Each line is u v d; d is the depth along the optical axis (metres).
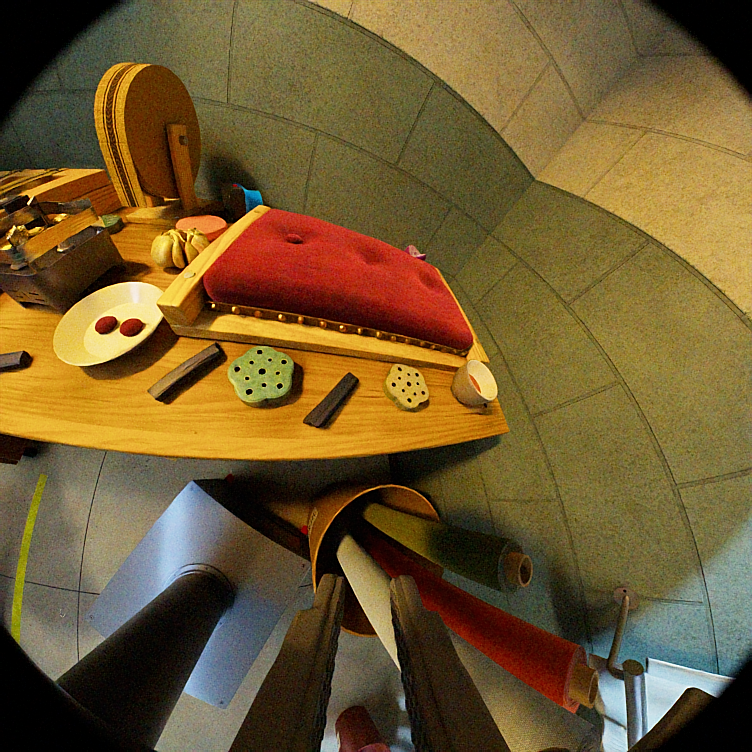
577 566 0.208
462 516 0.503
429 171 0.337
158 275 0.160
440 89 0.184
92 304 0.094
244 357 0.159
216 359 0.152
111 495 0.346
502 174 0.332
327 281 0.193
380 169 0.328
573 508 0.252
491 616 0.163
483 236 0.500
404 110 0.221
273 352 0.176
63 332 0.069
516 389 0.415
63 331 0.069
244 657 0.200
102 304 0.102
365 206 0.405
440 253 0.555
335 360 0.225
